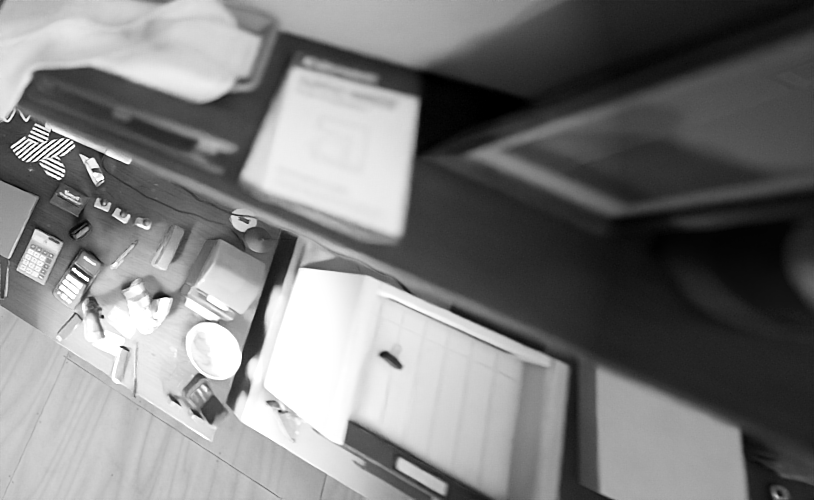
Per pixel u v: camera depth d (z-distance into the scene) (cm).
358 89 33.8
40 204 95.1
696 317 25.3
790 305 21.9
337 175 31.4
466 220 29.5
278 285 83.5
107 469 129.4
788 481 53.3
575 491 56.2
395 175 30.6
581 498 55.8
